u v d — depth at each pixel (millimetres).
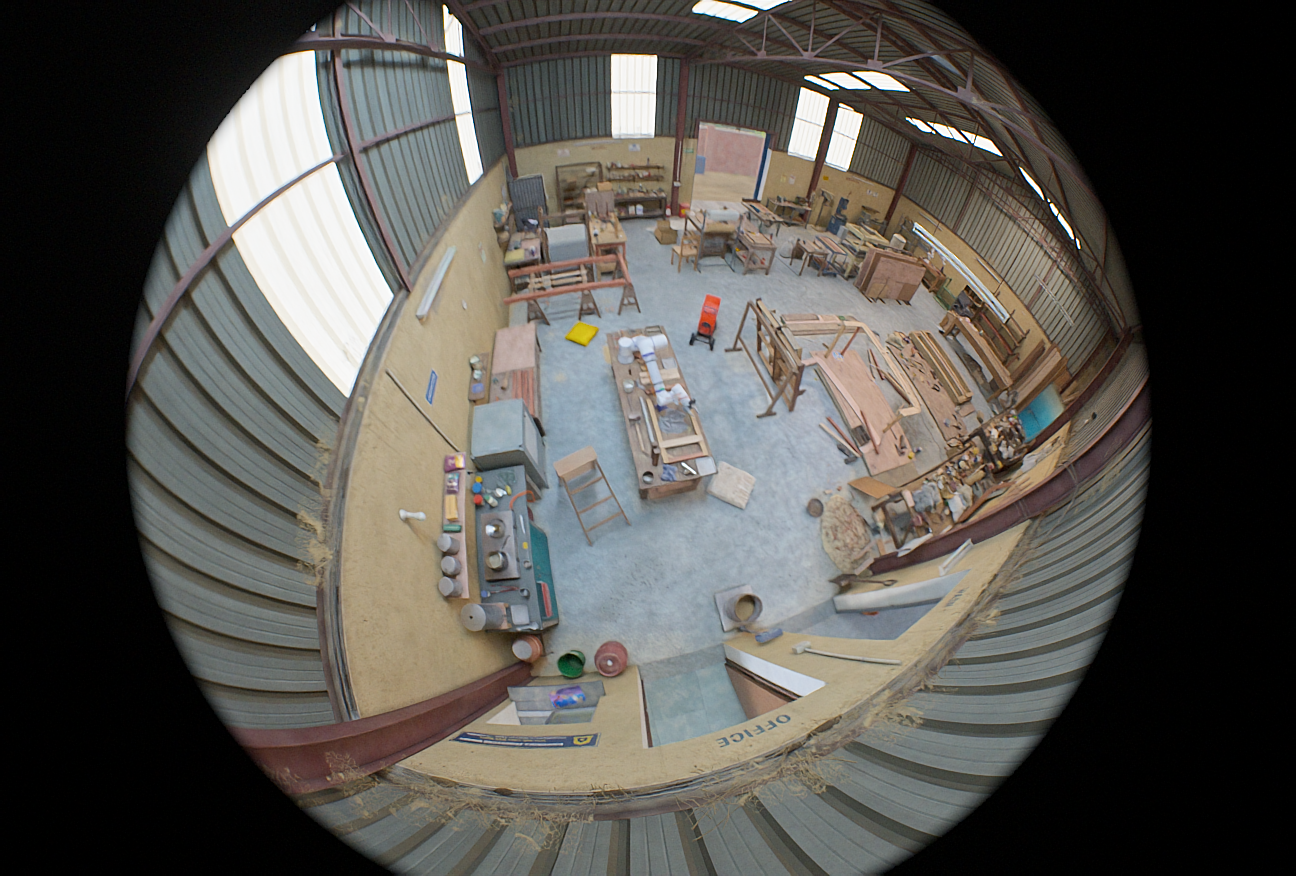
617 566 3265
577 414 4295
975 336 4954
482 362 3345
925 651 742
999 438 3217
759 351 4954
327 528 917
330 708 447
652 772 672
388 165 1384
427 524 1843
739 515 3584
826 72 3017
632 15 1954
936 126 2803
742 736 813
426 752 649
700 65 4132
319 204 809
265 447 657
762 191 7657
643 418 3396
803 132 5799
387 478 1497
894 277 5840
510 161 5578
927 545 2211
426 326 2229
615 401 4418
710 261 6554
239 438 505
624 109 5180
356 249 1282
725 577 3197
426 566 1673
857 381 4696
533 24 1908
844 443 4065
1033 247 2565
